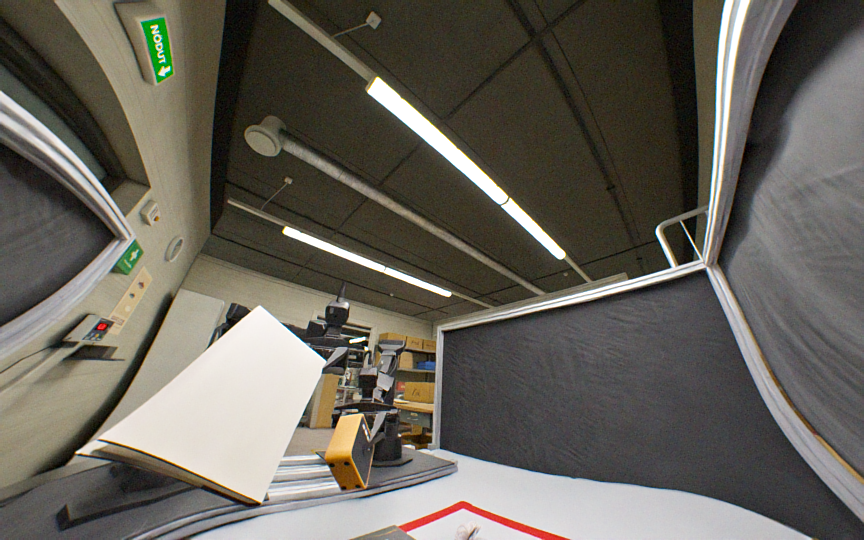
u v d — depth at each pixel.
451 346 1.325
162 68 0.919
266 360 0.293
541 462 0.770
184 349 2.358
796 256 0.264
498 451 0.901
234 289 3.339
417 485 0.658
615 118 2.146
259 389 0.260
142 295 1.794
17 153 0.319
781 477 0.402
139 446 0.145
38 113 0.826
